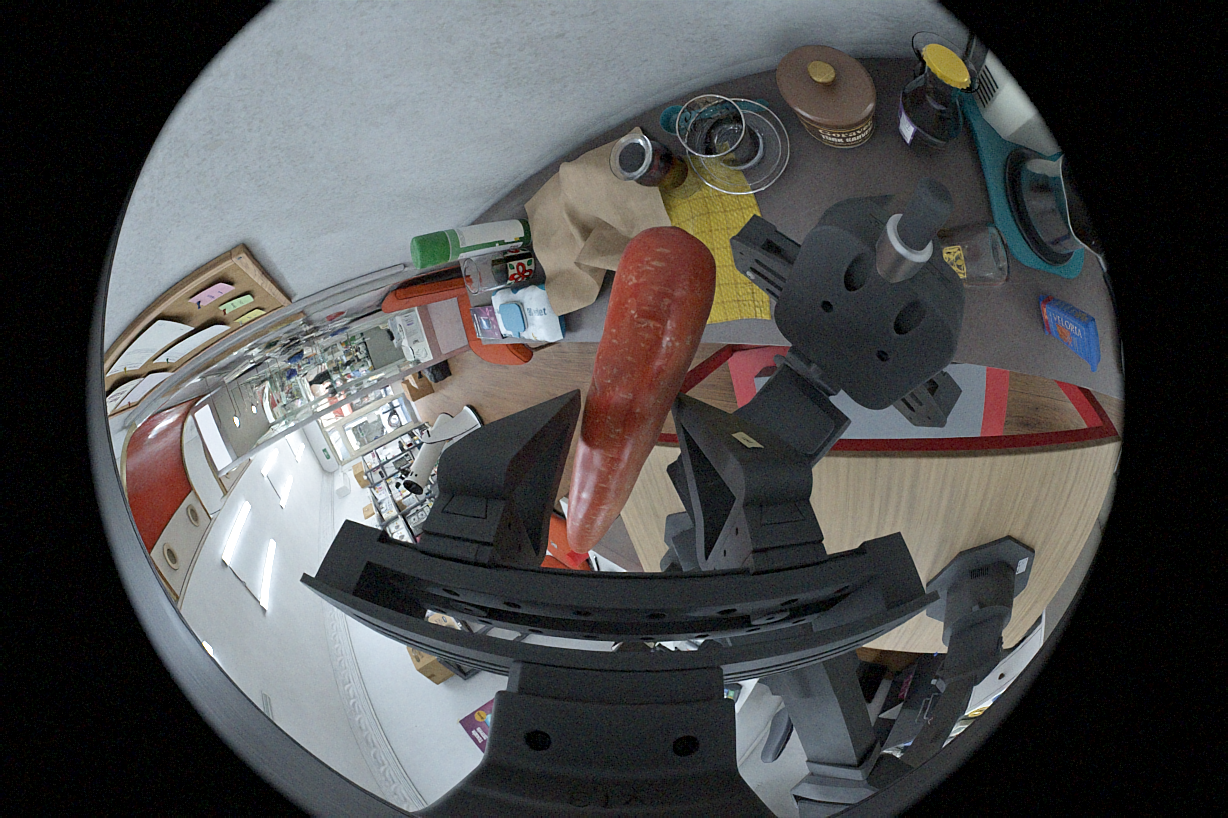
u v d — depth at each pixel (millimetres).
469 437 86
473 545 63
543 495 108
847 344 71
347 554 57
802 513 66
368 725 1058
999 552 141
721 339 382
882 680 944
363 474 4933
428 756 972
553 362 2099
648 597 55
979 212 107
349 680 1450
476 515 69
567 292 503
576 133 344
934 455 228
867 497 305
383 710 1288
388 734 1063
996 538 153
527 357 1497
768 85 192
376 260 660
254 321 474
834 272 60
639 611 53
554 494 115
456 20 85
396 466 5410
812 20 81
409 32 78
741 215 294
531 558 92
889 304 52
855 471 309
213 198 84
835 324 71
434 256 423
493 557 63
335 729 727
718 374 1298
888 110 125
